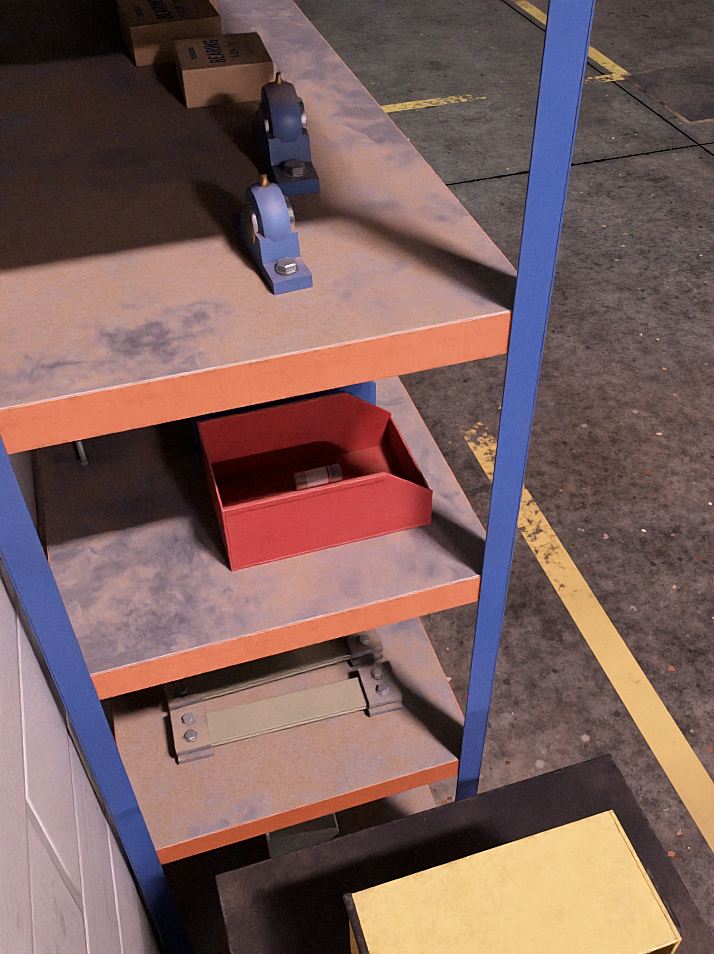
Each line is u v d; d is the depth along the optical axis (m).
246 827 1.252
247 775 1.294
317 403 1.110
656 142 4.055
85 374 0.734
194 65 1.098
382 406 1.253
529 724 1.968
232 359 0.747
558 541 2.347
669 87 4.498
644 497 2.460
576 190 3.736
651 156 3.954
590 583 2.247
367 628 1.034
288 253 0.830
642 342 2.970
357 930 0.762
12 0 1.432
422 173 0.985
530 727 1.963
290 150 0.961
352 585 1.026
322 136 1.056
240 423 1.094
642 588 2.234
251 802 1.265
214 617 0.996
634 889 0.787
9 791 0.687
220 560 1.055
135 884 1.304
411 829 1.038
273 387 0.769
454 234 0.889
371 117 1.093
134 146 1.042
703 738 1.939
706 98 4.397
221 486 1.137
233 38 1.165
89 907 0.908
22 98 1.147
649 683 2.038
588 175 3.831
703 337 2.986
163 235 0.894
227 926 0.965
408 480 1.137
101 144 1.047
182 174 0.989
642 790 1.857
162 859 1.240
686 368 2.868
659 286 3.210
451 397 2.777
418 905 0.779
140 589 1.025
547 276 0.776
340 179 0.977
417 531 1.084
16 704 0.781
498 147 4.036
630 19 5.236
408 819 1.047
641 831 1.034
